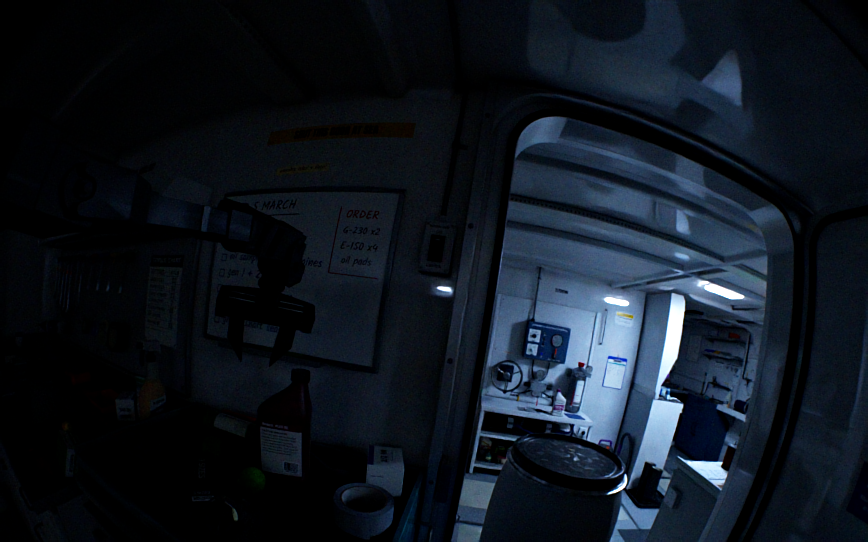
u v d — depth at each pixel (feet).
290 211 2.343
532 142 2.495
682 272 5.597
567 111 2.038
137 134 2.211
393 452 2.260
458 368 2.376
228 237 0.750
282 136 2.296
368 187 2.253
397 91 2.089
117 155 2.450
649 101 1.662
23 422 1.071
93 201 0.249
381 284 2.342
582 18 1.107
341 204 2.301
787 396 2.095
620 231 4.549
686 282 6.789
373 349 2.401
